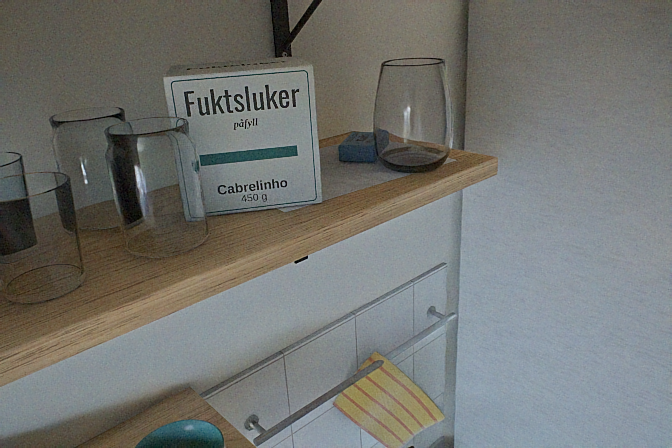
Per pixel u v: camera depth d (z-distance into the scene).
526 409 1.075
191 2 0.617
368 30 0.804
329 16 0.750
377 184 0.586
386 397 0.957
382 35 0.825
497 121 0.935
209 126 0.494
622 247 0.841
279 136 0.509
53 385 0.620
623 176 0.809
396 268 0.990
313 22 0.735
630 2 0.735
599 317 0.903
